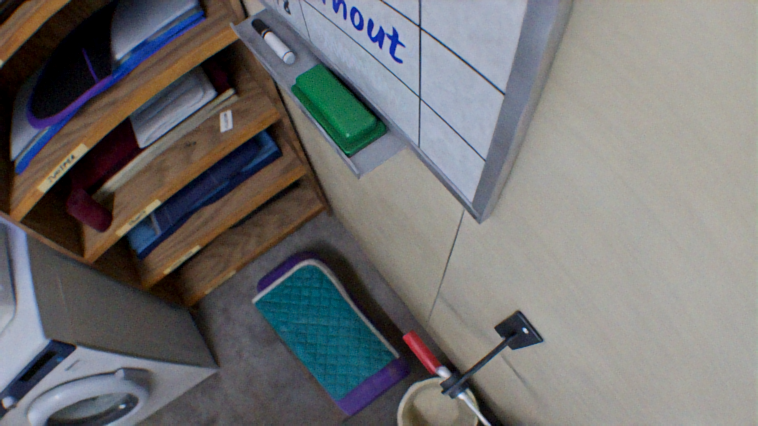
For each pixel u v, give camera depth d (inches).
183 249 48.60
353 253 64.95
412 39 10.50
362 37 13.19
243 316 61.77
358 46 14.01
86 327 30.55
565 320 13.94
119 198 38.02
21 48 28.05
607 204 8.29
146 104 36.85
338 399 46.75
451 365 56.40
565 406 20.03
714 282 5.91
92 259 36.22
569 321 13.66
